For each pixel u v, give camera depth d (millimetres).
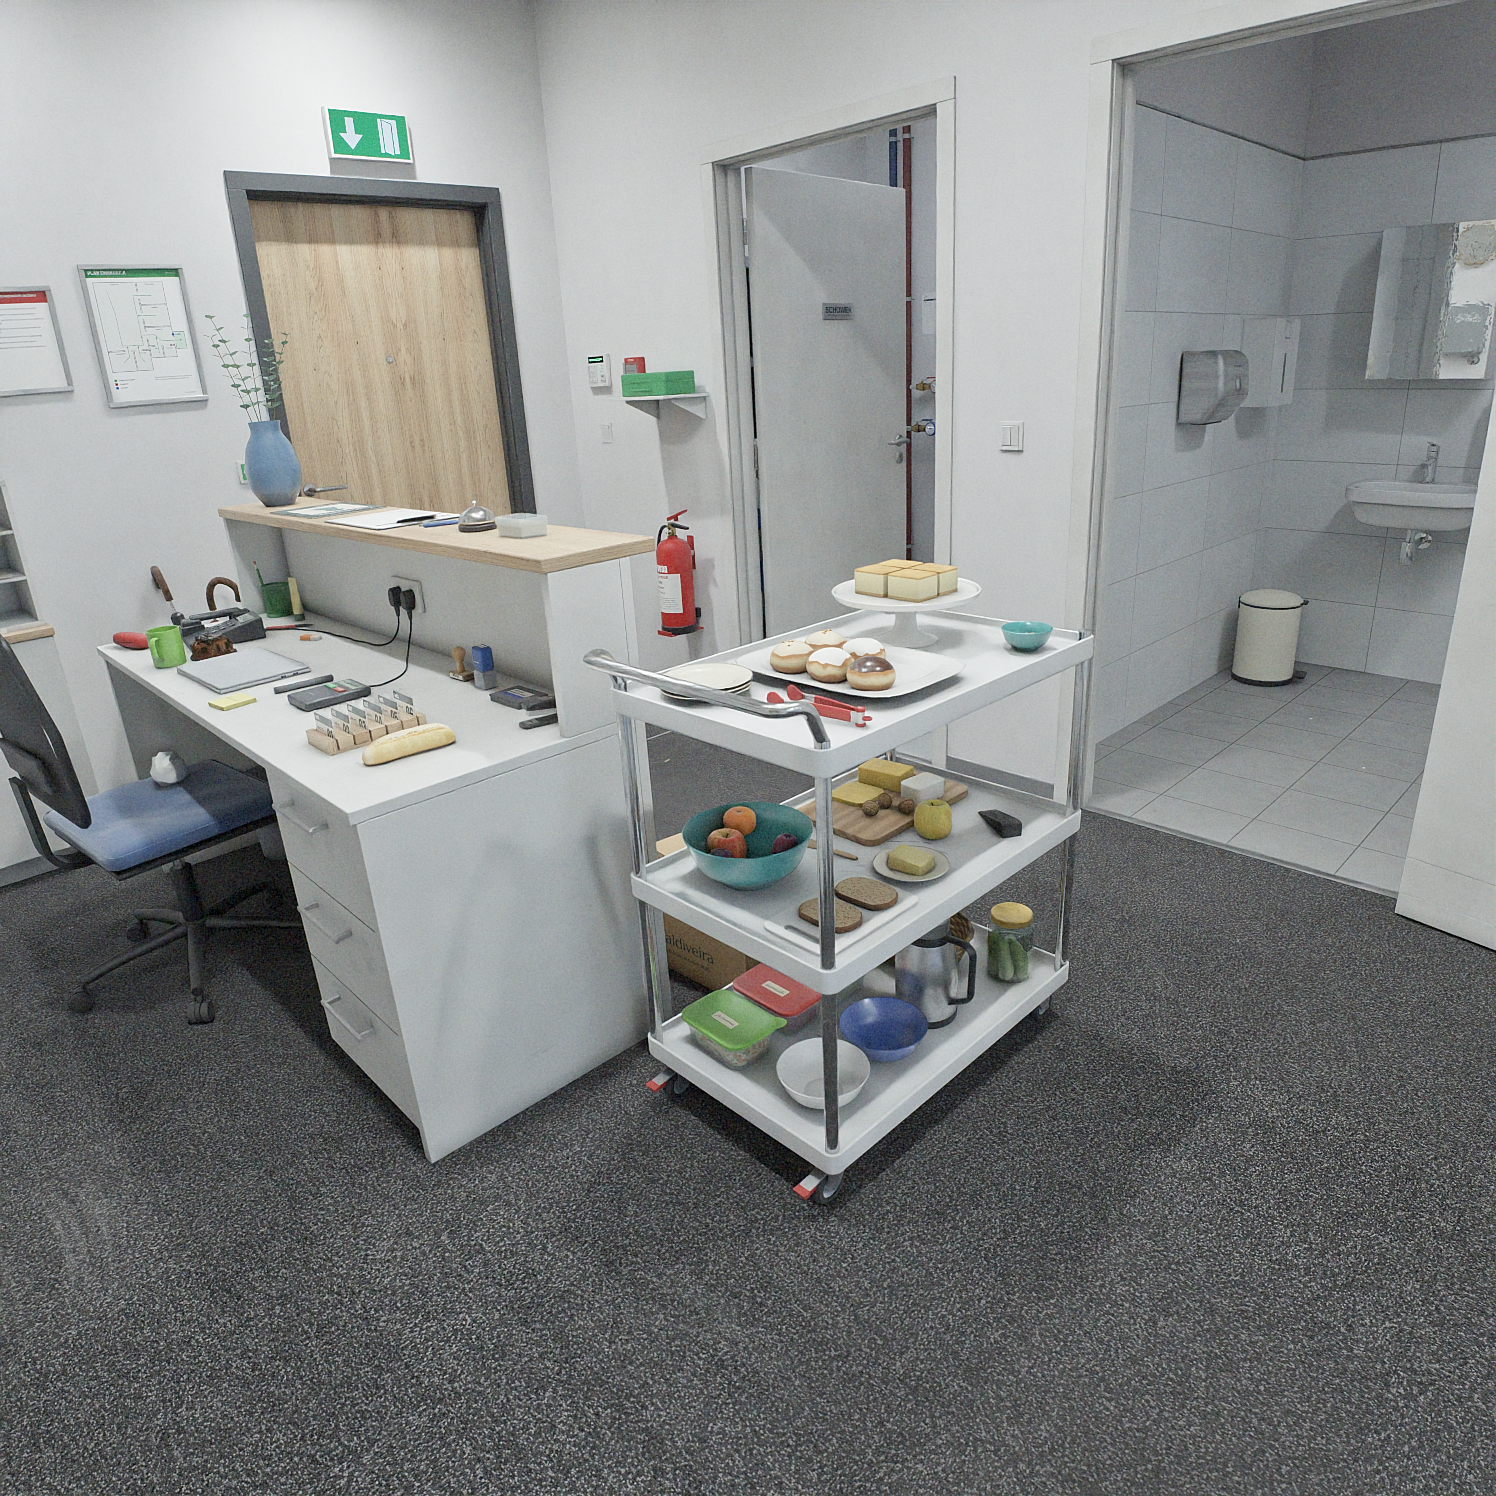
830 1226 1680
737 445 3815
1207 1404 1339
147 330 3228
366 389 3863
